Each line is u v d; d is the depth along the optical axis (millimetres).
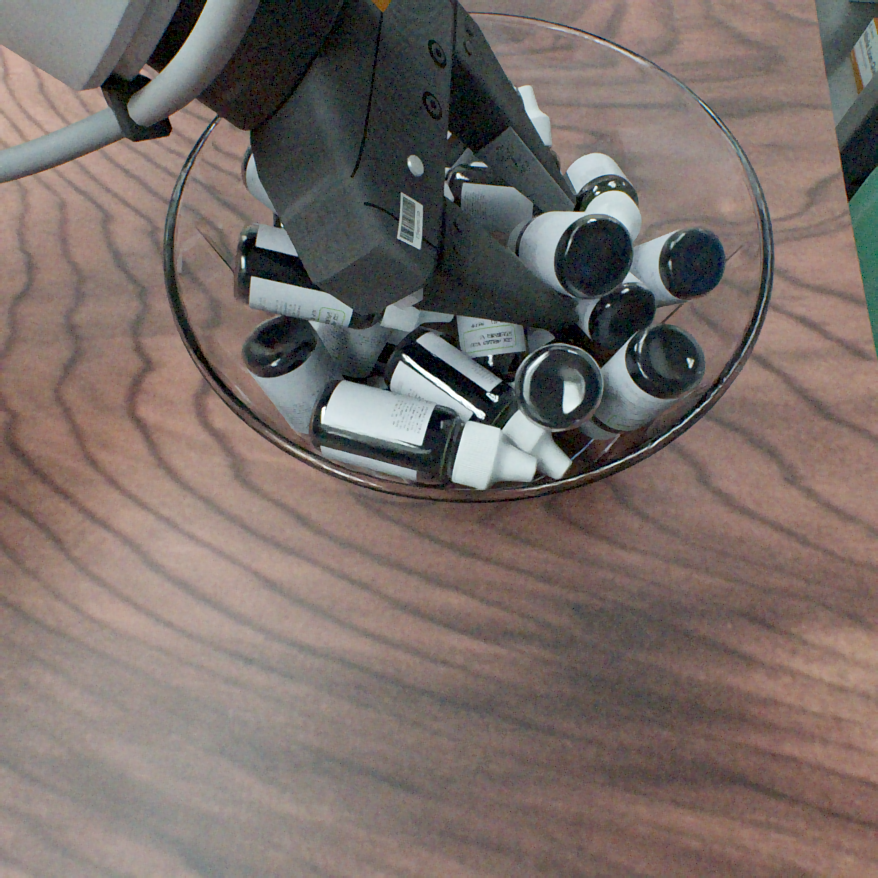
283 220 166
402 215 154
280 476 300
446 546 285
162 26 127
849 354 324
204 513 293
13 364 325
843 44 1249
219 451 305
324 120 144
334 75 145
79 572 282
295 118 150
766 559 282
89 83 137
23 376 322
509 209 282
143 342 330
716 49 416
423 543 286
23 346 329
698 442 305
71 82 139
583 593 277
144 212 365
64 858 240
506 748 253
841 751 252
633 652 267
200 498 296
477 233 191
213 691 262
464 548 285
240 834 242
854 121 698
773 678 263
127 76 141
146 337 331
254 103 152
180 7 131
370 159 149
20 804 247
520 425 226
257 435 308
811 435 306
